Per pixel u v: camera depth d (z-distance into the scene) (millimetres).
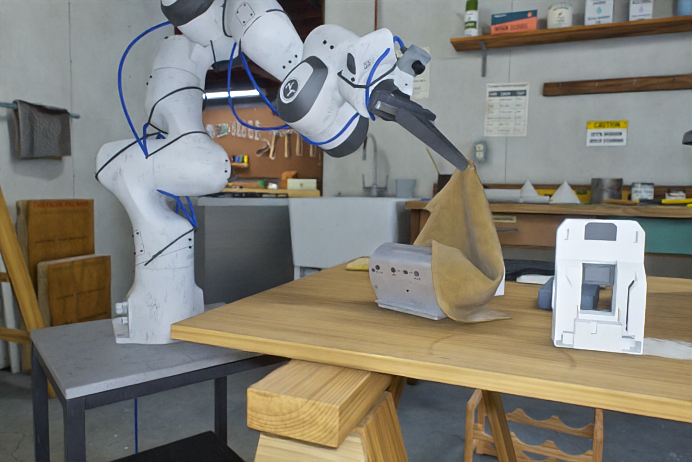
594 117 2459
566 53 2488
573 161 2508
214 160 931
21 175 2453
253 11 887
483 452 1716
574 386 409
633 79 2369
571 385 410
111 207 2968
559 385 413
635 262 491
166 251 935
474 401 1569
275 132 6134
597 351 493
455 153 628
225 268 2611
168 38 1027
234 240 2624
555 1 2491
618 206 1930
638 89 2364
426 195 2801
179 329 561
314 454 458
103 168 925
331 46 754
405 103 685
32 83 2484
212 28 991
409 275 612
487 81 2638
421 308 616
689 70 2300
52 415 1956
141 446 1736
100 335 980
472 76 2666
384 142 2874
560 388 413
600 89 2424
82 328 1025
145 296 937
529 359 467
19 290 1979
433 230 659
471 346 503
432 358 465
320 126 790
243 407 2054
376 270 649
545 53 2524
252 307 649
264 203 2687
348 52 684
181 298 956
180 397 2141
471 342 516
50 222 2387
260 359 927
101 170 927
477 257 607
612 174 2446
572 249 506
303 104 757
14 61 2396
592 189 2344
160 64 994
